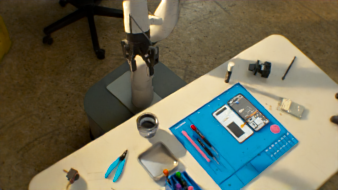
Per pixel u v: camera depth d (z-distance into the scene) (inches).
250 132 55.61
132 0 43.31
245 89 59.65
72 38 96.10
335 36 100.67
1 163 77.17
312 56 96.37
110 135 54.59
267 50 64.45
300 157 53.92
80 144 80.43
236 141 54.81
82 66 91.47
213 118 56.71
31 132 81.39
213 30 99.52
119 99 72.46
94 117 70.58
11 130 81.40
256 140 55.02
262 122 56.56
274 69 62.31
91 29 91.28
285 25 101.84
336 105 59.02
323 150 54.65
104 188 50.32
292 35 99.97
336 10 106.31
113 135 54.61
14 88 87.28
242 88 59.85
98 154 52.92
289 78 61.46
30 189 49.71
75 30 97.60
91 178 50.99
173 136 54.94
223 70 61.72
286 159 53.67
